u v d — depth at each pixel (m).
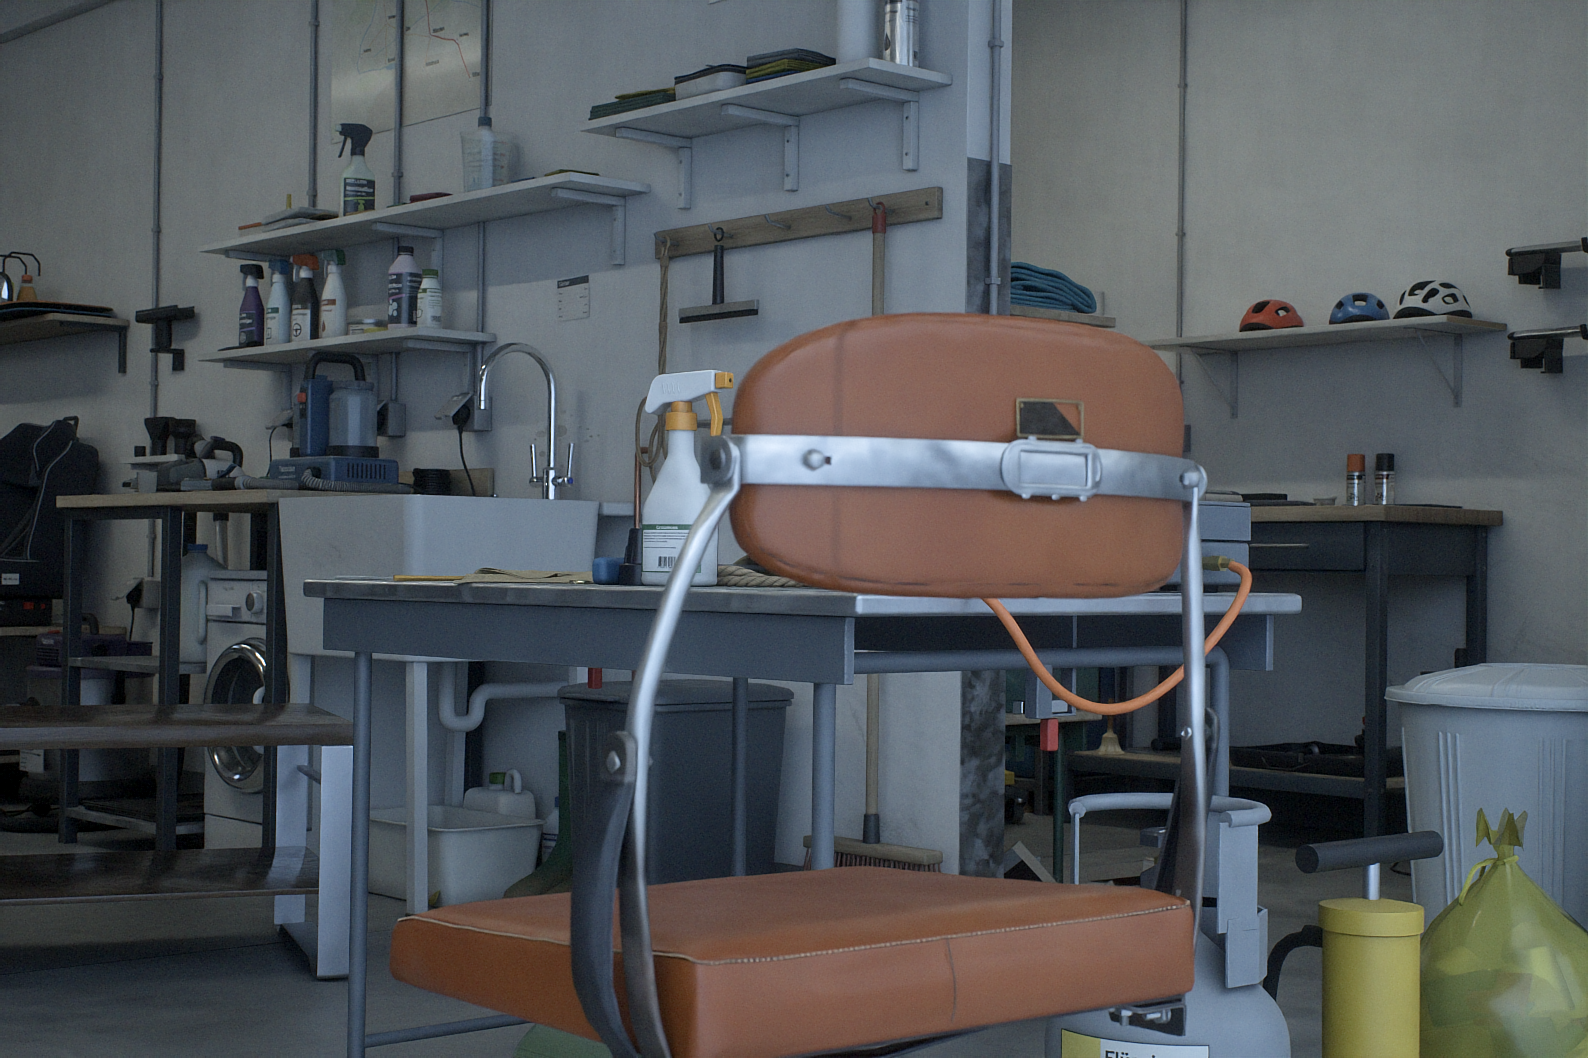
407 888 4.666
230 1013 3.673
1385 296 6.438
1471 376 6.232
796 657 2.173
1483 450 6.200
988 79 4.361
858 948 1.255
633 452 5.065
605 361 5.148
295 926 4.365
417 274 5.537
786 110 4.614
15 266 7.520
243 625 5.371
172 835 5.455
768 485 1.197
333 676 5.197
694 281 4.919
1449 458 6.276
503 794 5.159
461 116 5.598
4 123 7.604
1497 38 6.198
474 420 5.442
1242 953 2.104
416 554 4.646
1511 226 6.153
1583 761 3.690
